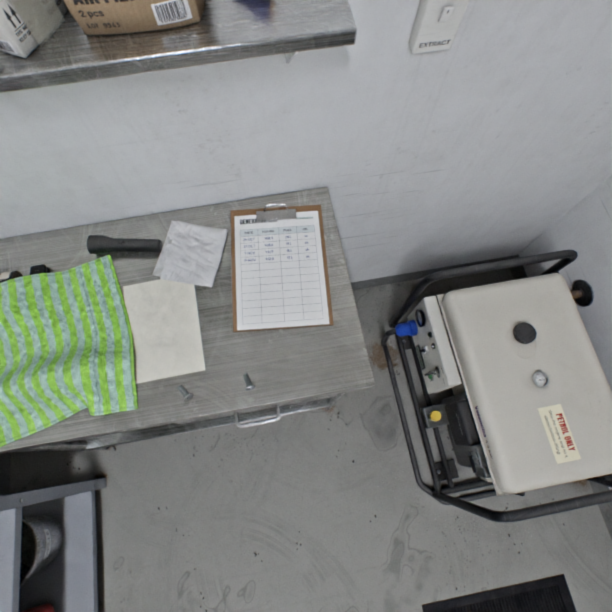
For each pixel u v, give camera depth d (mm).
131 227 1028
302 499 1601
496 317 1243
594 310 1451
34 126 730
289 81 741
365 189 1123
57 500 1486
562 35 751
